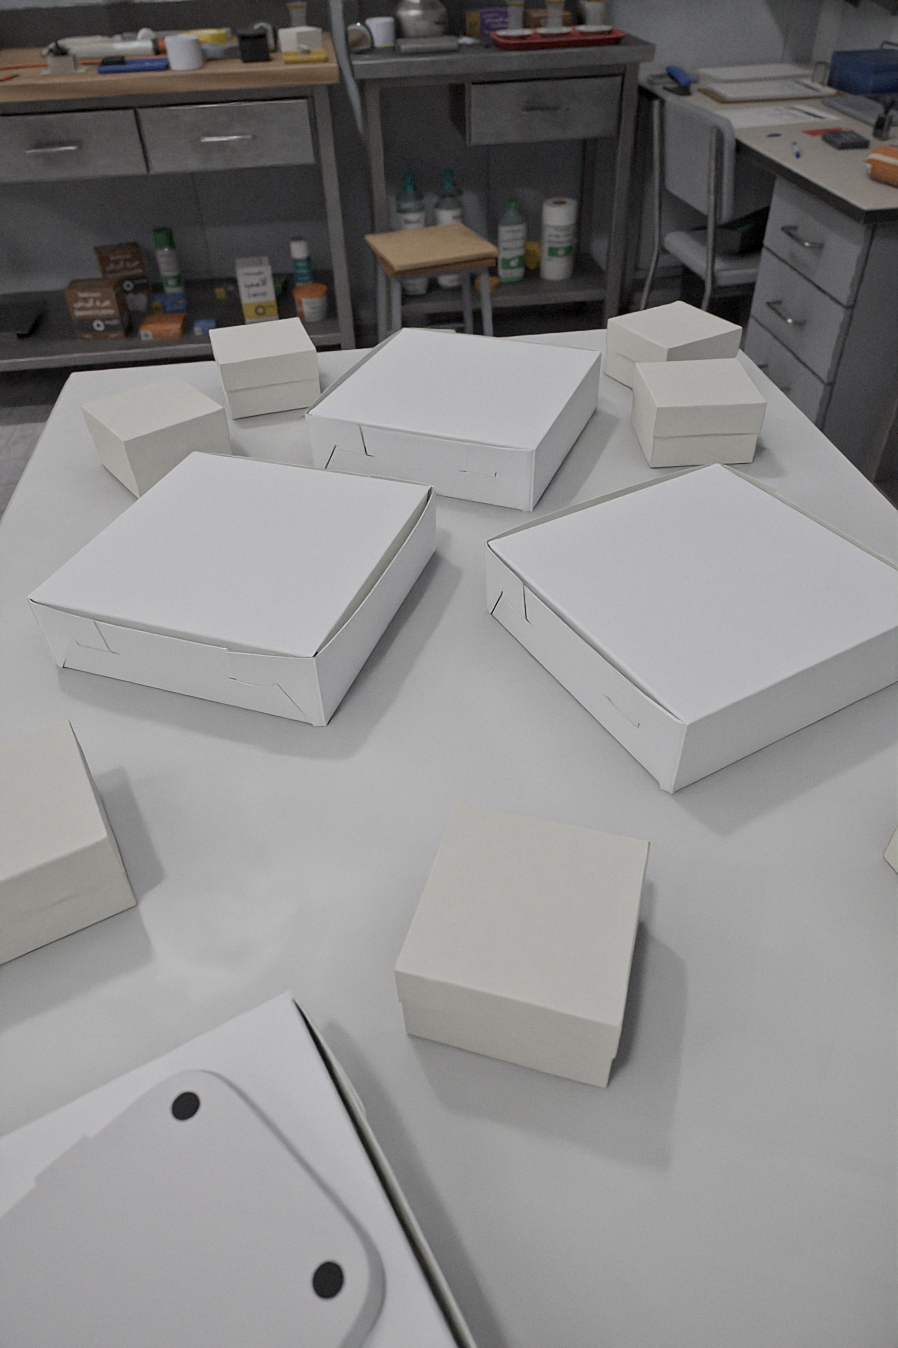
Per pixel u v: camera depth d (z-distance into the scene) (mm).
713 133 2074
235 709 498
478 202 3097
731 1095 332
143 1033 357
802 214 1924
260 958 381
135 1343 231
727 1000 360
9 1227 252
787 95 2444
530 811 437
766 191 3197
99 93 2178
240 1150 266
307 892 405
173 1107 275
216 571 512
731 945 378
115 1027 360
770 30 2873
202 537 539
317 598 489
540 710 490
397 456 655
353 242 3129
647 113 2906
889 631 455
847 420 1971
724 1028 351
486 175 3044
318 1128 280
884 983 363
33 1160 275
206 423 672
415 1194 310
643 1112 328
